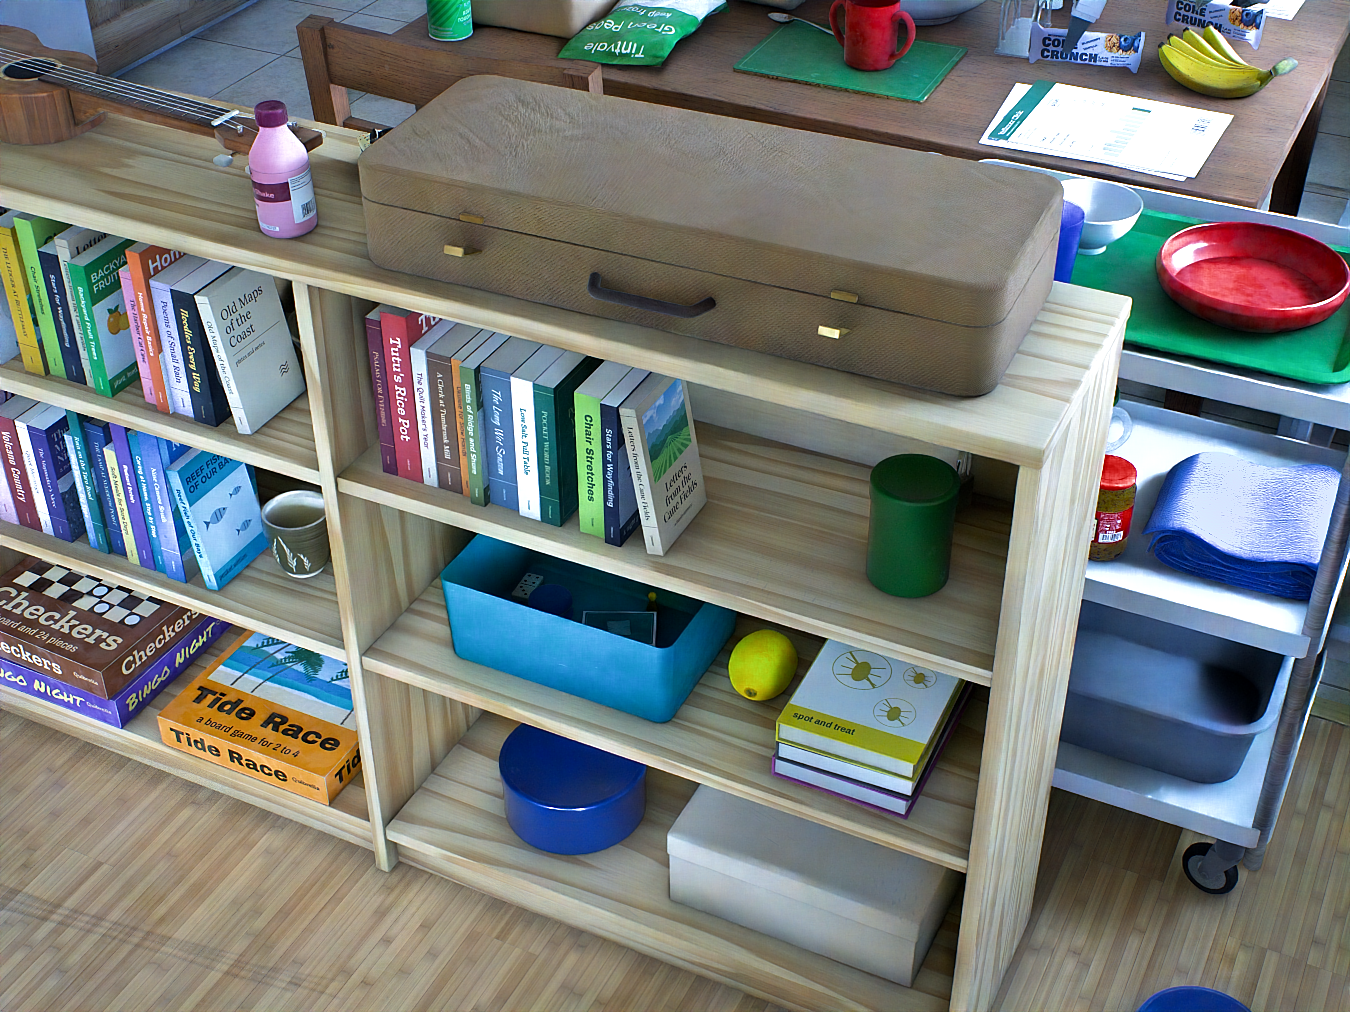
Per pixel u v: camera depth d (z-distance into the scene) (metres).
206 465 2.221
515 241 1.750
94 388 2.168
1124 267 2.142
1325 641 2.469
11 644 2.496
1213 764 2.281
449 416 1.933
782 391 1.667
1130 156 2.394
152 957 2.272
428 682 2.140
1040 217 1.678
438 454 1.971
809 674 2.013
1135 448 2.386
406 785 2.365
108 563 2.318
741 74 2.628
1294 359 1.973
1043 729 2.005
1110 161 2.384
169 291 2.018
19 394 2.192
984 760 1.809
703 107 2.571
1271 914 2.323
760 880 2.140
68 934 2.302
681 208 1.695
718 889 2.188
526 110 1.877
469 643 2.139
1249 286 2.092
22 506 2.360
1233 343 2.001
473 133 1.831
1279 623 2.094
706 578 1.868
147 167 2.036
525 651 2.101
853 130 2.486
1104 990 2.226
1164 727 2.273
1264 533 2.156
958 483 1.795
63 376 2.185
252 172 1.860
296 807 2.441
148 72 4.558
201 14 4.767
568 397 1.874
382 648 2.181
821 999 2.132
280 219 1.878
